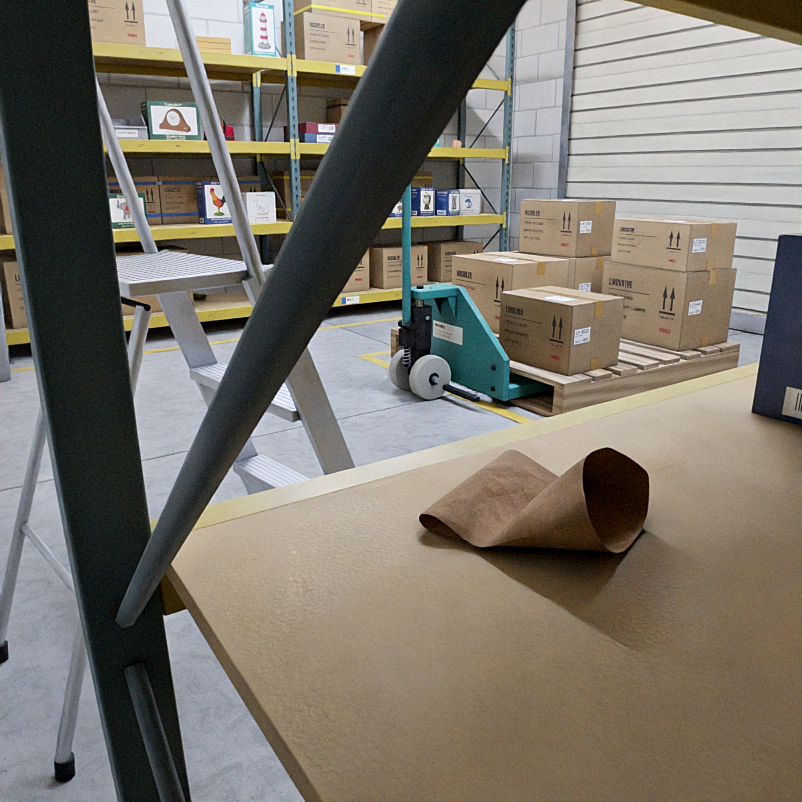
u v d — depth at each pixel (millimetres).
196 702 1142
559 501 414
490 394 2655
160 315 3705
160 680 473
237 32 4075
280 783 985
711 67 3915
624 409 706
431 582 400
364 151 92
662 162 4294
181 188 3890
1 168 3105
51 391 385
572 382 2457
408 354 2724
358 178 96
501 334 2771
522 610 373
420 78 81
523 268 3089
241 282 1023
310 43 3832
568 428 649
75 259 374
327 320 4313
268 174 4240
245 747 1050
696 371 2897
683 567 413
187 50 869
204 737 1068
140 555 441
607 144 4623
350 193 98
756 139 3764
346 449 1209
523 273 3097
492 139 5354
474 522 452
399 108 85
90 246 377
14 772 992
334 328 4080
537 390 2691
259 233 3885
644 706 302
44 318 373
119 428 412
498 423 2480
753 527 460
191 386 2930
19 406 2670
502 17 75
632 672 324
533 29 5079
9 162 345
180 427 2439
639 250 2981
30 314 371
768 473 546
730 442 612
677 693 310
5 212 3230
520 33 5195
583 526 397
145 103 3493
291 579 403
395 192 100
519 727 291
